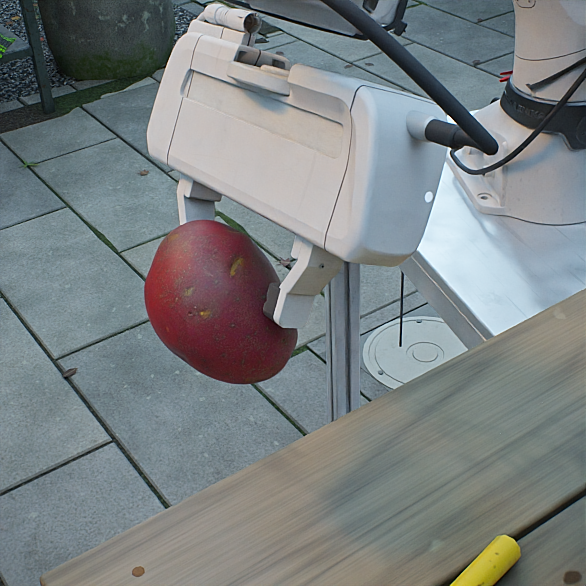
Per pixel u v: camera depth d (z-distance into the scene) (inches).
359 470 21.61
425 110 15.72
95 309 84.35
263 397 73.79
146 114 117.97
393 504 20.74
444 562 19.40
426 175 15.70
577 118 38.40
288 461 21.94
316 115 16.47
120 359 78.35
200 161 19.14
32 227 96.63
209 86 19.25
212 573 19.44
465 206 42.52
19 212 99.28
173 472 67.56
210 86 19.22
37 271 89.85
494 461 21.65
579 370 24.11
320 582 19.14
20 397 74.98
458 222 41.42
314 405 72.73
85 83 127.08
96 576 19.51
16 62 134.93
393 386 74.11
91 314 83.75
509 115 40.29
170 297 17.72
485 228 40.92
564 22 36.38
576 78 37.58
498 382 23.87
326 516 20.54
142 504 65.20
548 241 39.86
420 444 22.21
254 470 21.76
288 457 22.05
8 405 74.26
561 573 19.07
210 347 17.69
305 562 19.56
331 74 15.59
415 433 22.51
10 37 116.57
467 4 146.09
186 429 71.13
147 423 71.87
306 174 16.43
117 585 19.30
